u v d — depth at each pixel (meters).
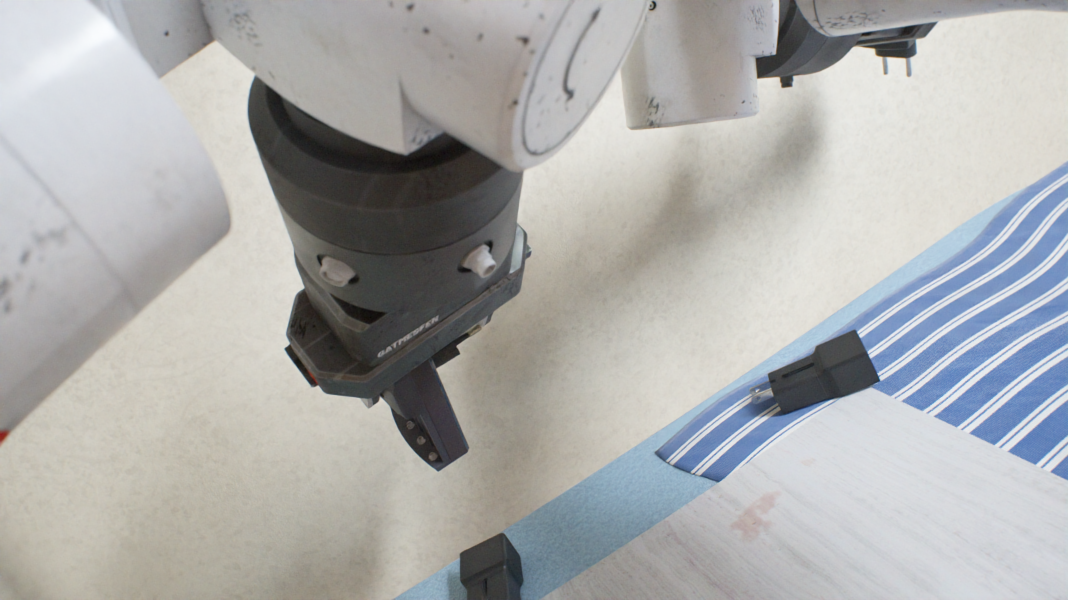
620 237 0.602
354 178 0.191
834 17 0.249
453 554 0.632
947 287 0.543
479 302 0.321
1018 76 0.681
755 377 0.574
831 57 0.377
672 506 0.488
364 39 0.142
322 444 0.575
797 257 0.655
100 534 0.542
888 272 0.690
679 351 0.644
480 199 0.208
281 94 0.183
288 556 0.590
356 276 0.236
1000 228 0.574
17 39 0.093
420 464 0.603
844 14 0.246
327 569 0.603
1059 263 0.494
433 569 0.630
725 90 0.306
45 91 0.093
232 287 0.527
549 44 0.130
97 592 0.552
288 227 0.233
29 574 0.533
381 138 0.169
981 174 0.695
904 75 0.642
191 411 0.540
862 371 0.482
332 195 0.193
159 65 0.172
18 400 0.104
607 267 0.606
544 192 0.575
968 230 0.600
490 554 0.494
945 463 0.395
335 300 0.269
